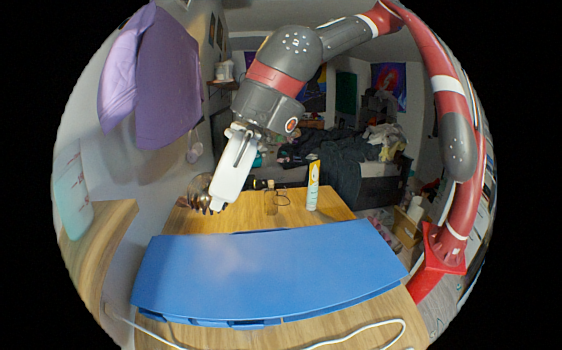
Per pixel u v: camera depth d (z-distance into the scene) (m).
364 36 0.288
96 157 0.201
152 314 0.209
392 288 0.282
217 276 0.300
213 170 1.468
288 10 1.444
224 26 1.650
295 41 0.191
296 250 0.364
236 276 0.304
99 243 0.088
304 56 0.203
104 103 0.135
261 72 0.215
